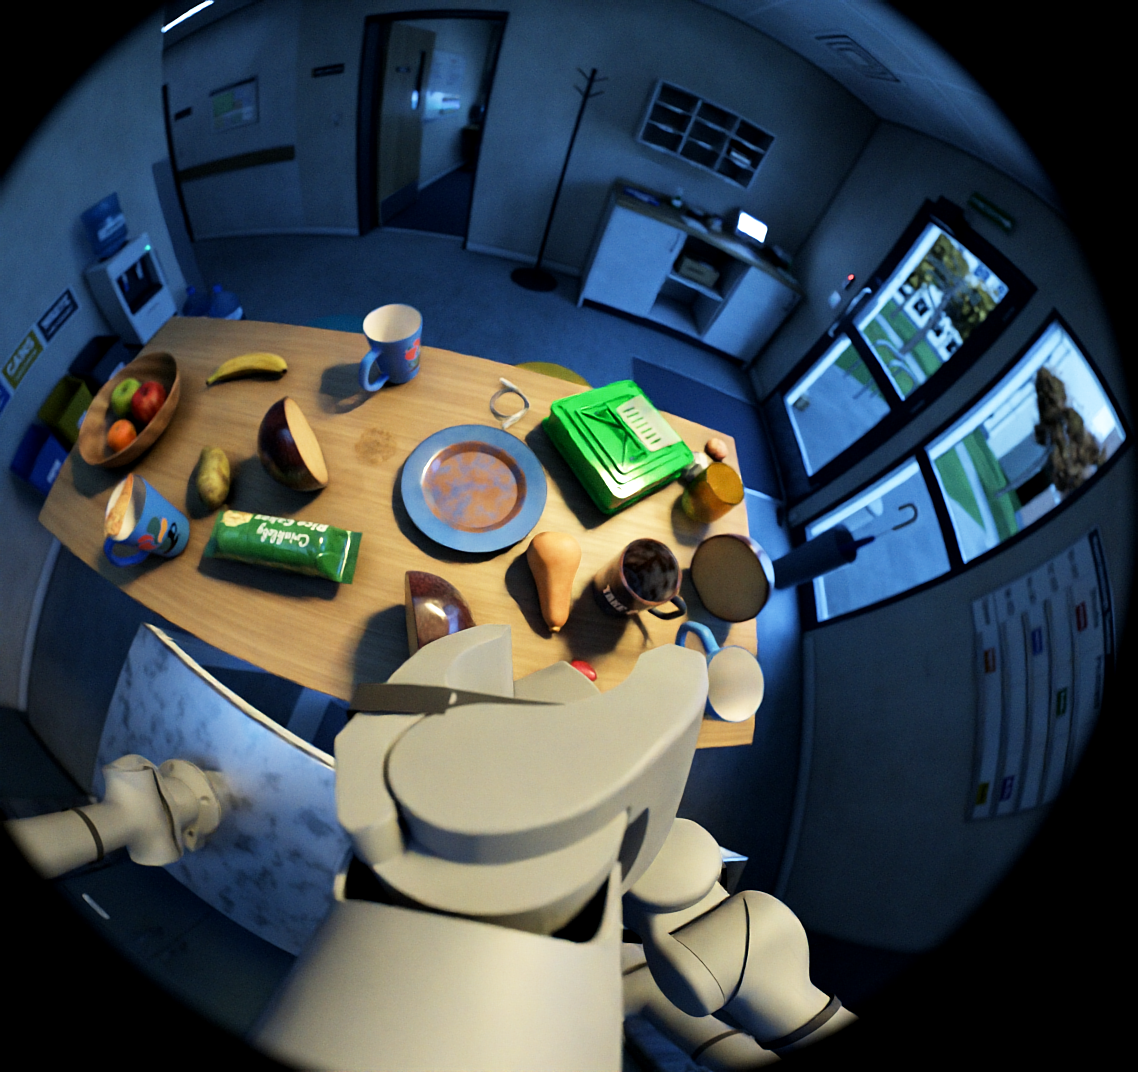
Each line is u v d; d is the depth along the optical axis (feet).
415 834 0.170
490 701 0.307
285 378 1.745
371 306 6.947
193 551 1.222
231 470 1.437
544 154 6.239
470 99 10.544
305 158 6.101
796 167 4.728
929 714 2.279
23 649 1.671
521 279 8.391
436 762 0.212
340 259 7.750
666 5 2.171
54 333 2.039
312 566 1.181
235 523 1.137
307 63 3.465
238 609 1.181
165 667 0.944
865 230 4.206
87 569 3.133
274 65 3.174
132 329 3.407
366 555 1.421
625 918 0.394
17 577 1.822
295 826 0.826
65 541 0.956
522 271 8.621
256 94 3.811
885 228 3.631
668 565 1.384
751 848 3.350
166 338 1.714
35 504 2.336
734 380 8.416
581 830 0.171
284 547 1.154
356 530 1.459
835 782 3.263
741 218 6.196
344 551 1.304
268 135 5.159
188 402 1.539
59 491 1.035
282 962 1.025
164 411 1.277
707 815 3.643
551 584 1.372
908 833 1.505
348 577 1.269
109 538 0.867
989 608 1.875
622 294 7.743
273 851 0.737
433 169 11.376
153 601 1.061
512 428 1.874
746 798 3.803
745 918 0.256
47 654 2.110
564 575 1.374
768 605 5.474
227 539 1.109
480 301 7.652
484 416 1.875
